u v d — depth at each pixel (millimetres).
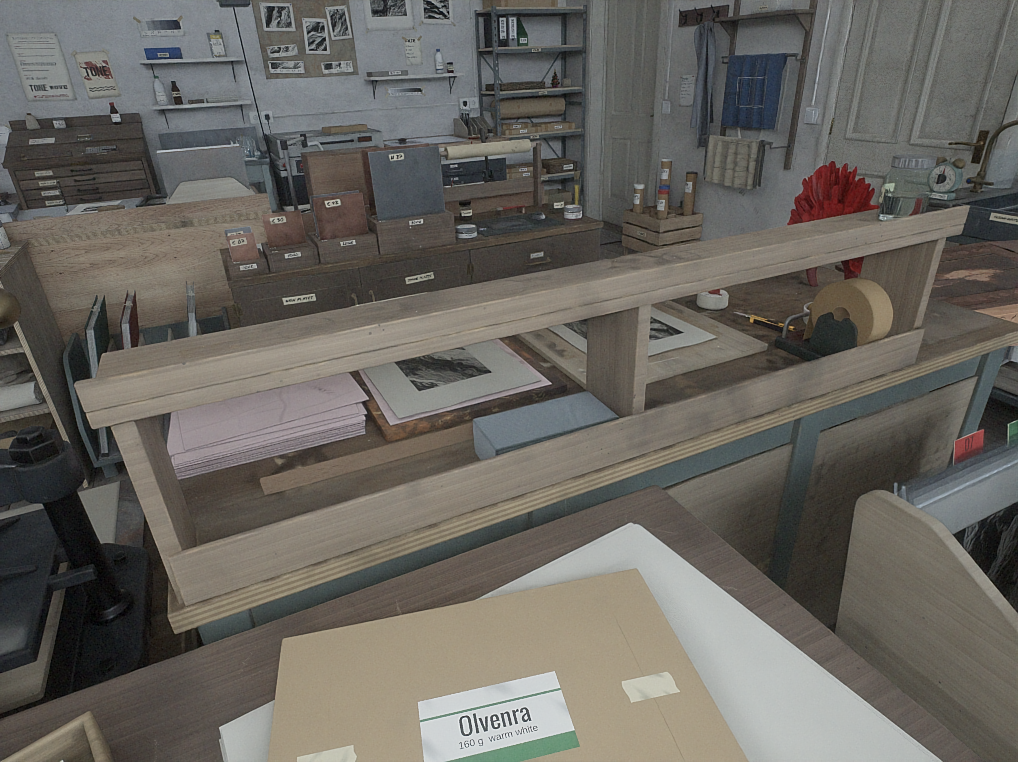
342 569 791
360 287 2583
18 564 893
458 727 540
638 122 5392
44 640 877
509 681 578
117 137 4364
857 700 576
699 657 624
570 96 5964
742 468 1127
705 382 1164
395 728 542
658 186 5110
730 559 754
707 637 645
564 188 6393
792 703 576
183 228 2728
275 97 4983
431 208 2653
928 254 1104
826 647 637
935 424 1376
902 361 1172
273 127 5061
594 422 933
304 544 756
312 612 706
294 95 5035
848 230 953
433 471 943
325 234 2506
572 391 1154
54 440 813
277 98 4991
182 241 2747
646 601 656
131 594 969
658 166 5053
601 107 5762
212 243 2802
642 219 4712
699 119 4411
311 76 5021
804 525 1304
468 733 535
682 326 1372
